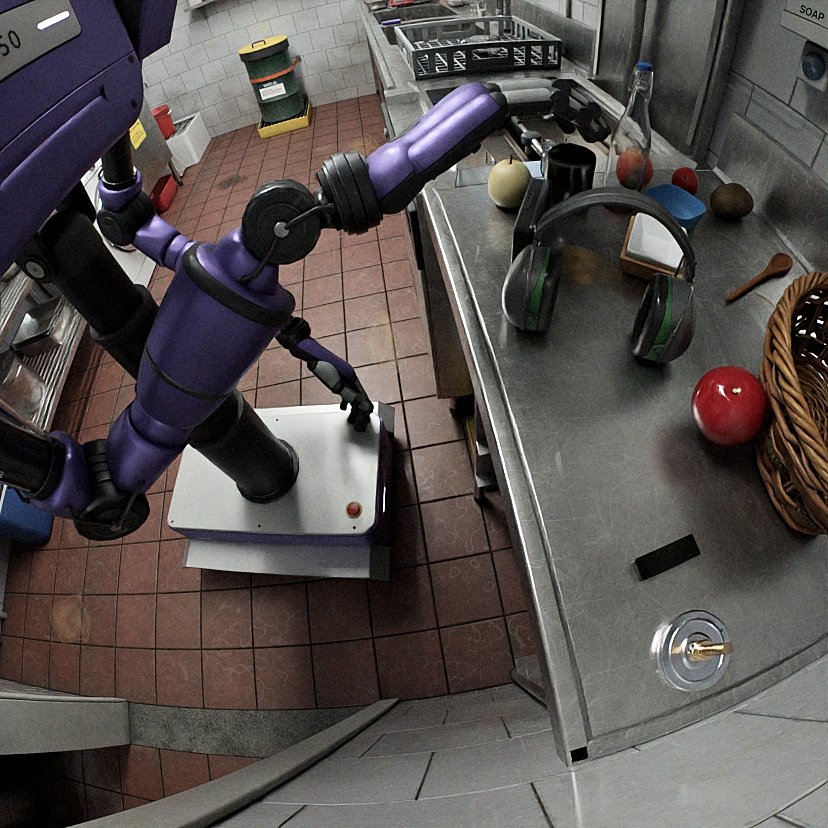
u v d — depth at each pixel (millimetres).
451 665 1114
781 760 151
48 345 1630
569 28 1094
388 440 1324
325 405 1418
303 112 3296
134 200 821
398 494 1409
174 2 479
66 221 454
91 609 1279
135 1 396
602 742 300
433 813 249
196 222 2528
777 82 486
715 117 682
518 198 661
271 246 388
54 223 445
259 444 996
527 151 1016
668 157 774
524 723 523
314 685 1117
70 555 1402
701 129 711
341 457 1190
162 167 2550
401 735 589
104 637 1221
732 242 614
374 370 1684
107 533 509
